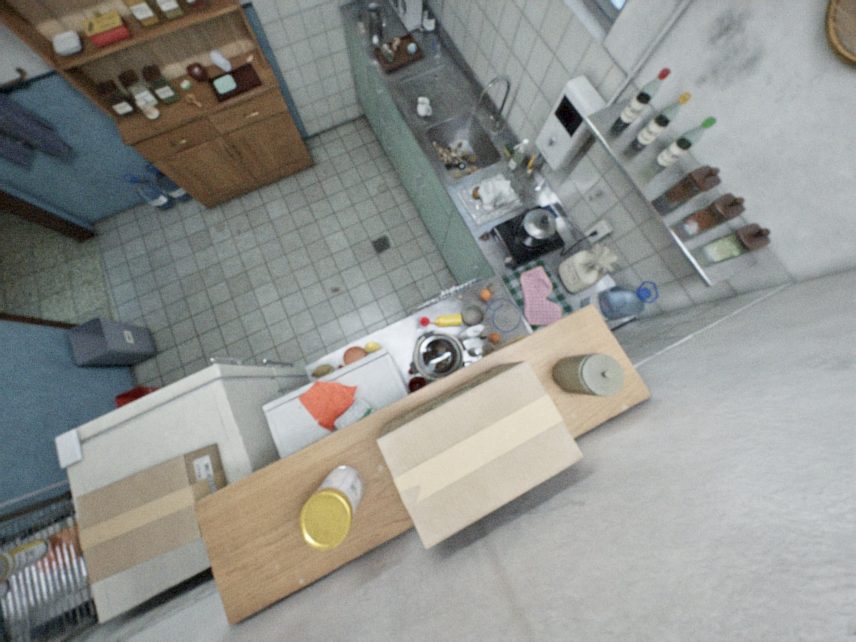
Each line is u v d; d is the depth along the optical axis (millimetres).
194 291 2438
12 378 1595
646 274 1299
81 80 1655
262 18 1851
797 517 254
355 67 2317
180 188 2479
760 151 814
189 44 1803
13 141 1836
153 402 879
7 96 1667
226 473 832
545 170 1585
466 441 436
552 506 421
